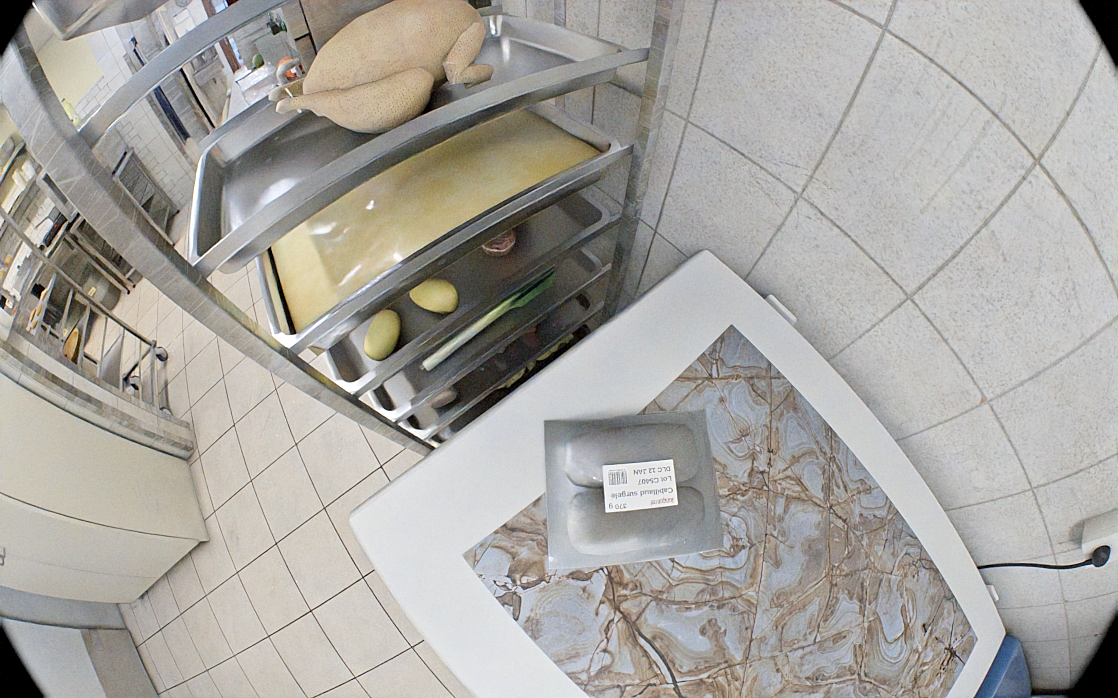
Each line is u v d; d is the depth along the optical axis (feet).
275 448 3.886
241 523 3.361
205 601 2.704
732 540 1.113
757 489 1.194
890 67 0.621
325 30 1.320
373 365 1.791
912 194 0.829
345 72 0.845
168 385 4.221
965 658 0.556
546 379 1.415
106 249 5.059
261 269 1.250
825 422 1.301
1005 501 0.749
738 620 0.967
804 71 0.899
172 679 1.756
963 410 0.950
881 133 0.806
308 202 0.825
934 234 0.822
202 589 2.782
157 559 2.321
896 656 0.738
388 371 1.530
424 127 0.839
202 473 3.604
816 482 1.187
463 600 1.035
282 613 2.882
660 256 2.352
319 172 0.724
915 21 0.431
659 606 1.018
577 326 2.714
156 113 4.358
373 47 0.830
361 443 3.982
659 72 1.116
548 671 0.916
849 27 0.640
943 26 0.358
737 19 0.943
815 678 0.791
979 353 0.806
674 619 0.992
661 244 2.268
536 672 0.914
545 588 1.060
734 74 1.140
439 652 0.936
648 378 1.414
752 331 1.510
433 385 2.026
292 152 1.077
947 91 0.496
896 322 1.151
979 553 0.919
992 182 0.514
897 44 0.543
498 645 0.961
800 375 1.408
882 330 1.237
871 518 1.086
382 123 0.983
